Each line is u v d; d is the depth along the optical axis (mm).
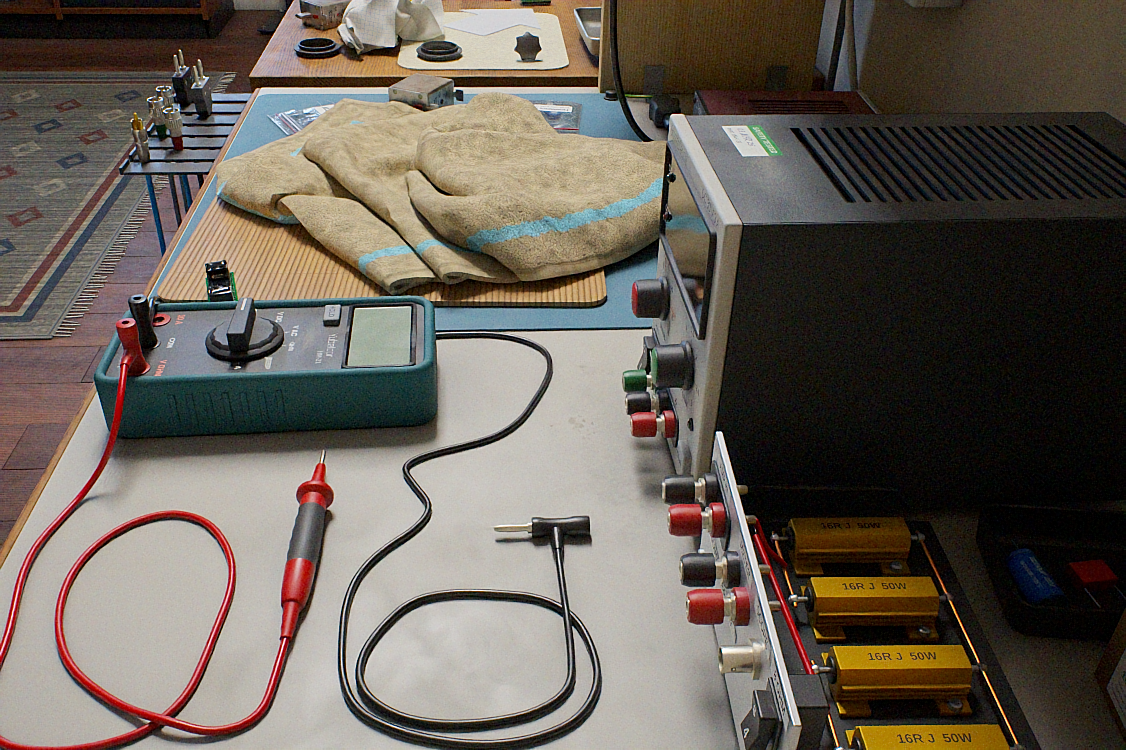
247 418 562
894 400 475
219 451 558
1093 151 494
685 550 501
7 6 3613
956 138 505
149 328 571
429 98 967
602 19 1027
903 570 439
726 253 423
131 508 518
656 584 482
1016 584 472
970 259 435
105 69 3429
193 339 584
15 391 1873
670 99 996
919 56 892
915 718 378
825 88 1140
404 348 580
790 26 1041
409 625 458
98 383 545
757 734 333
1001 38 750
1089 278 446
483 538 505
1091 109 640
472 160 787
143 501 523
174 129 910
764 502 504
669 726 416
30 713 415
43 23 3680
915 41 900
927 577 417
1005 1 743
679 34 1038
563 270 707
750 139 497
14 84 3269
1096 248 438
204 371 557
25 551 491
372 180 829
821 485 451
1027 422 489
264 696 419
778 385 465
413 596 472
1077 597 476
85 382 1902
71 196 2570
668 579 485
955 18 823
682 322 507
